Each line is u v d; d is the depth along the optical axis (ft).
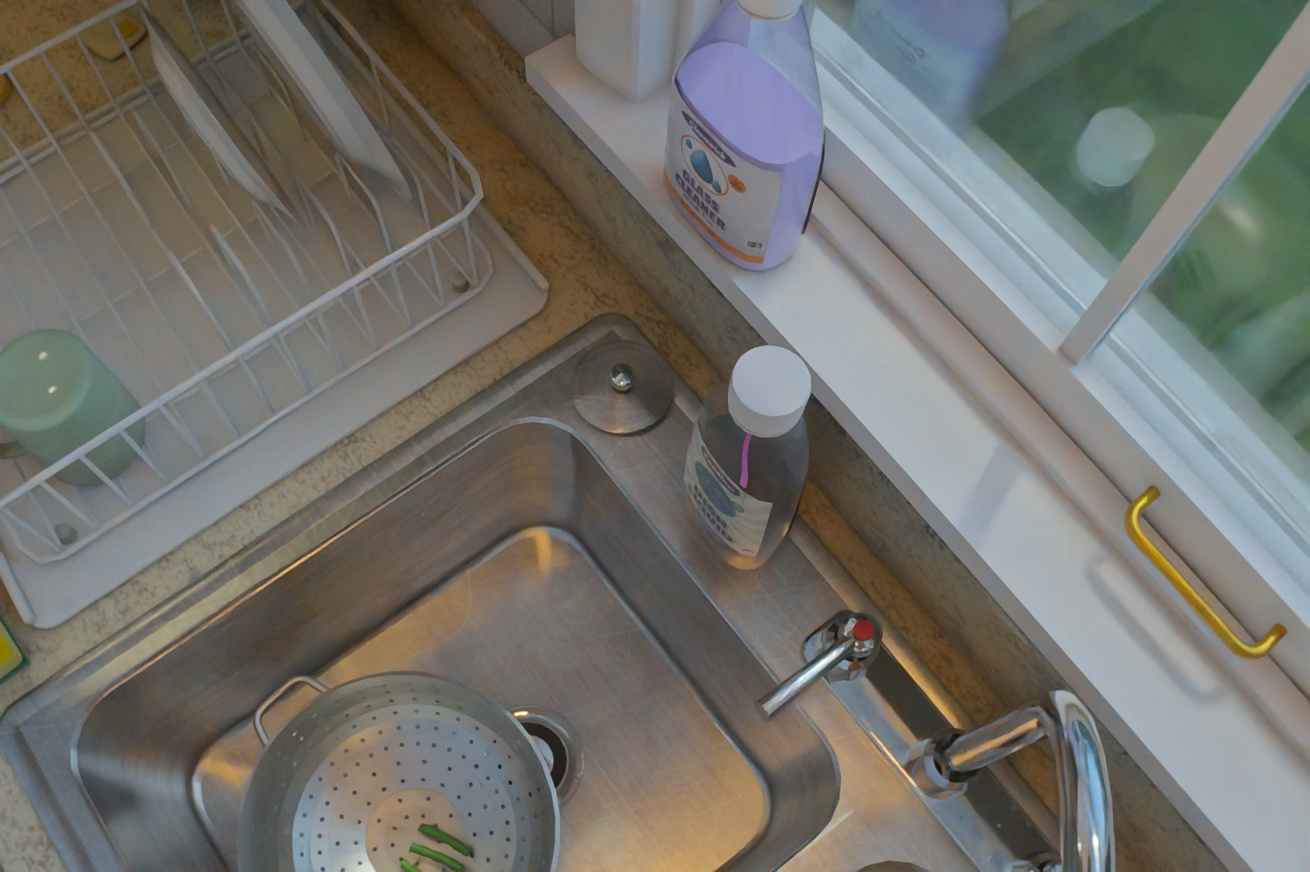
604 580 3.256
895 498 2.386
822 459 2.593
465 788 2.935
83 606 2.517
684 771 3.045
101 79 2.896
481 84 3.042
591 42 2.358
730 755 3.067
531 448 2.893
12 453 2.538
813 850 2.375
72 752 2.394
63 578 2.539
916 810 2.415
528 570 3.261
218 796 2.964
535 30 2.640
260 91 3.136
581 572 3.264
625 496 2.702
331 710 2.834
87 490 2.630
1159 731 1.902
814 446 2.589
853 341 2.194
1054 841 2.390
